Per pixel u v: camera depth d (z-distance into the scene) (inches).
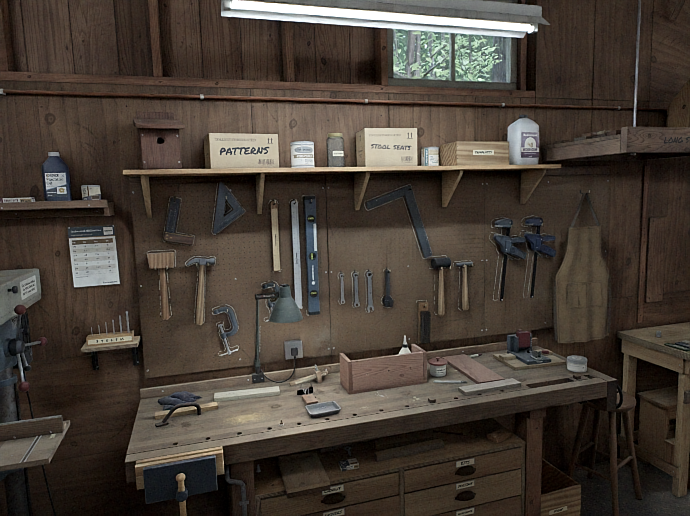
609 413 108.72
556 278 116.20
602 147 97.46
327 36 100.81
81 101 86.13
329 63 101.53
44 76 84.12
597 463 129.56
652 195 125.15
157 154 82.44
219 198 92.71
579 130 116.64
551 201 115.43
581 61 114.71
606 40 116.06
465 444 92.67
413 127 104.48
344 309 103.48
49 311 88.29
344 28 101.63
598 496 115.71
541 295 117.53
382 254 104.60
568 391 91.85
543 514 101.72
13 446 71.57
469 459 89.67
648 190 124.15
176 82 90.20
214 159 84.24
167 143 82.92
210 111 92.43
